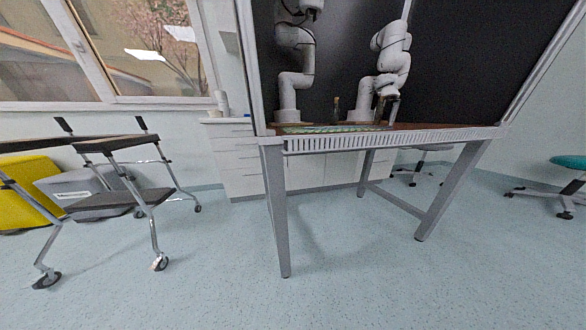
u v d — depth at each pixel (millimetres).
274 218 473
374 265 727
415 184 1482
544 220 1016
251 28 242
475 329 506
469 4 566
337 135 349
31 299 610
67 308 579
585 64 1154
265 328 516
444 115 693
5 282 676
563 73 1239
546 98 1326
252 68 270
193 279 676
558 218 1033
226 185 1118
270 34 688
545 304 569
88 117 1040
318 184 1326
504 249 803
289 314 551
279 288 636
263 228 981
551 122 1321
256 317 544
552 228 944
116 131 1114
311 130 430
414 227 970
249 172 1111
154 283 662
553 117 1309
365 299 593
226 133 942
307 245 846
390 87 626
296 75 678
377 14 753
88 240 905
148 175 1317
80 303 594
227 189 1136
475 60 574
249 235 925
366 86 774
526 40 466
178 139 1236
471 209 1145
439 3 647
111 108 1024
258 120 312
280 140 344
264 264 741
